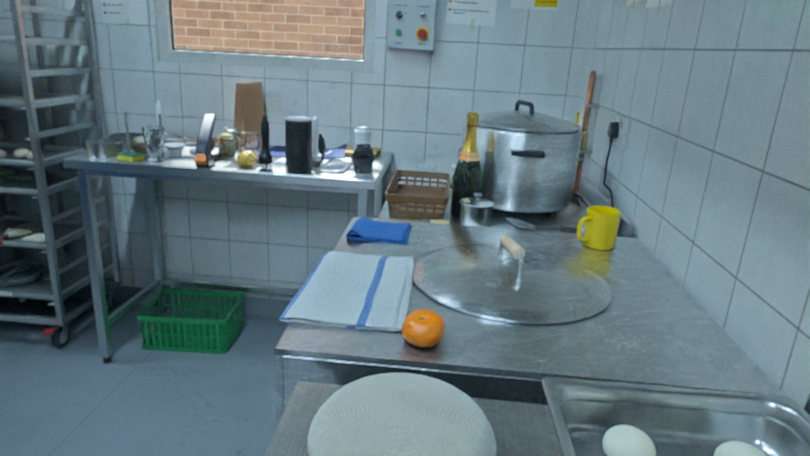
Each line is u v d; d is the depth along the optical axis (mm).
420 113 2580
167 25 2586
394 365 873
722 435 747
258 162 2126
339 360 880
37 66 2677
